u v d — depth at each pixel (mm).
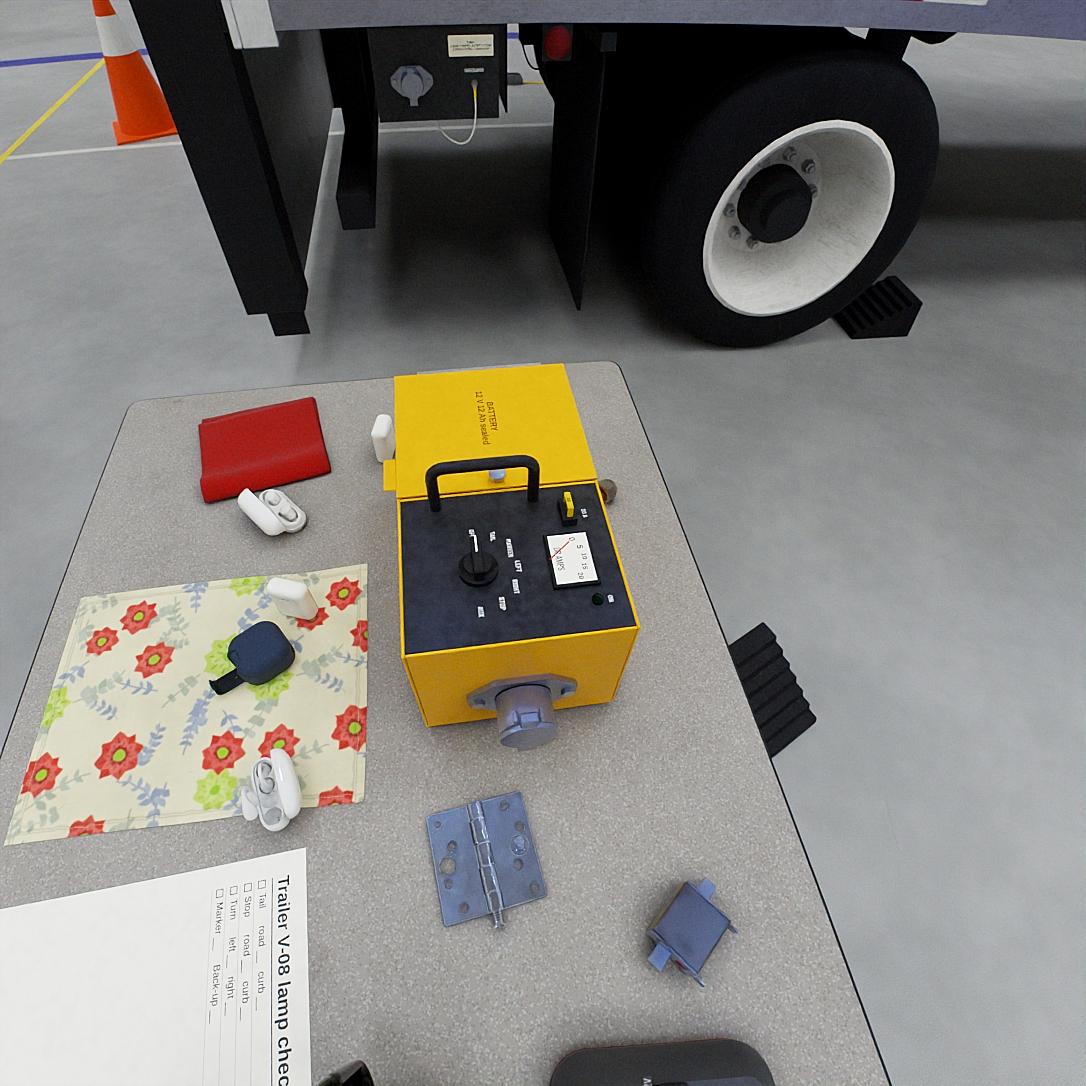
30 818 513
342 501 744
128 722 569
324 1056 424
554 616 465
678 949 446
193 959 457
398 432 582
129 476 762
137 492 746
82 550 690
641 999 450
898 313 2187
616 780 550
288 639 626
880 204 1777
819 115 1541
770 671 1302
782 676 1315
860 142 1643
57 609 642
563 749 566
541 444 576
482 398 615
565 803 536
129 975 448
